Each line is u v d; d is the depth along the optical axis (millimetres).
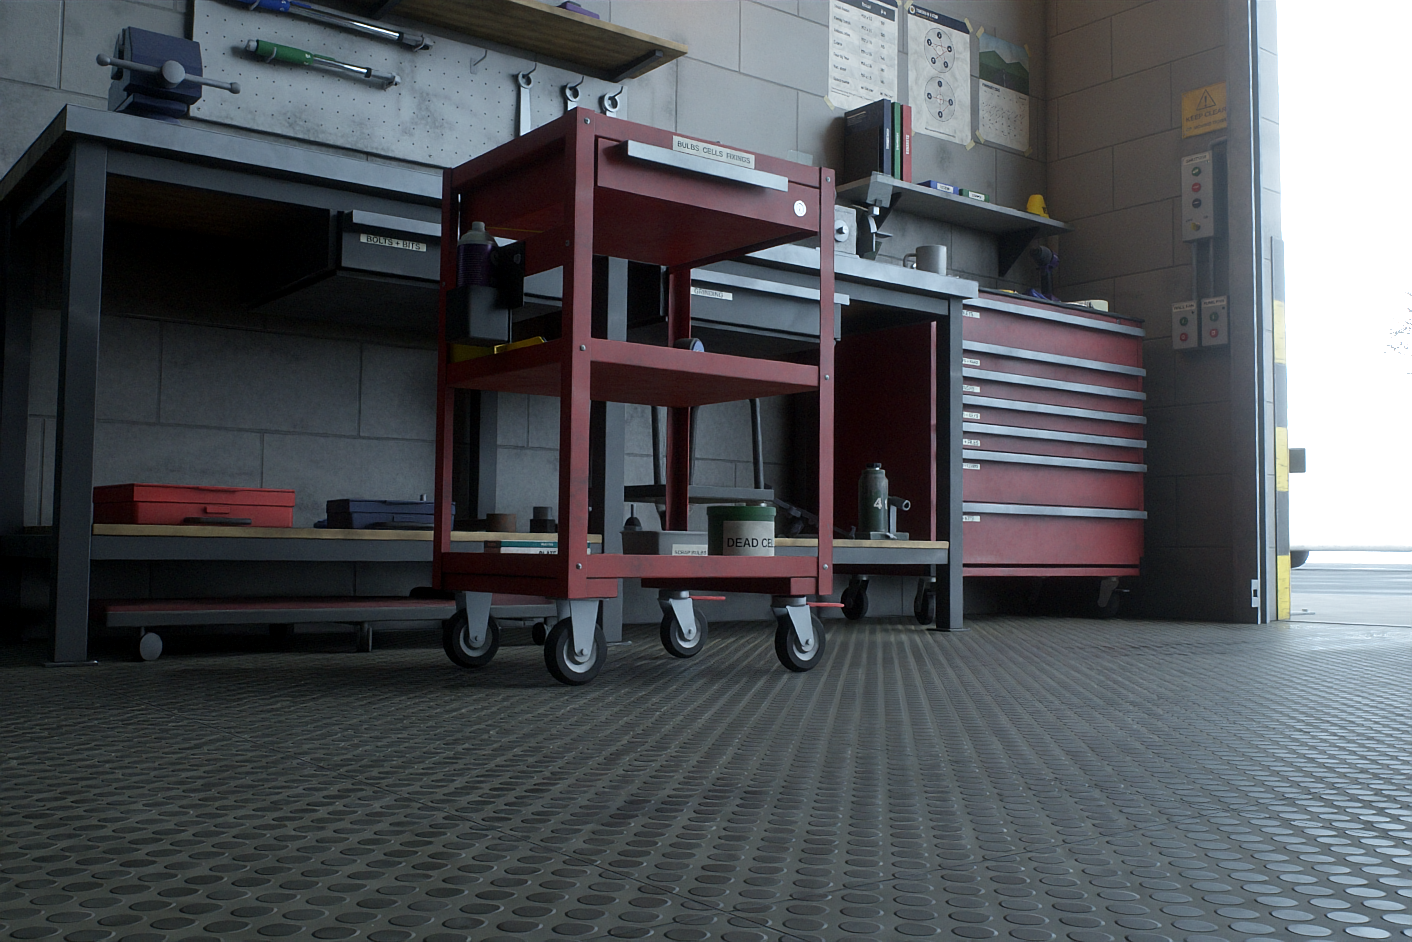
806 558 2142
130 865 808
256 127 2945
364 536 2426
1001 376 3722
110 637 2735
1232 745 1383
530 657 2412
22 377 2585
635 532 2306
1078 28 4599
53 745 1282
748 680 2033
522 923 697
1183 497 4195
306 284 2526
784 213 2138
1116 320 4127
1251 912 732
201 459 2863
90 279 2153
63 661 2106
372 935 671
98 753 1238
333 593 3031
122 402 2768
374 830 921
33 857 824
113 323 2763
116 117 2157
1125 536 4102
